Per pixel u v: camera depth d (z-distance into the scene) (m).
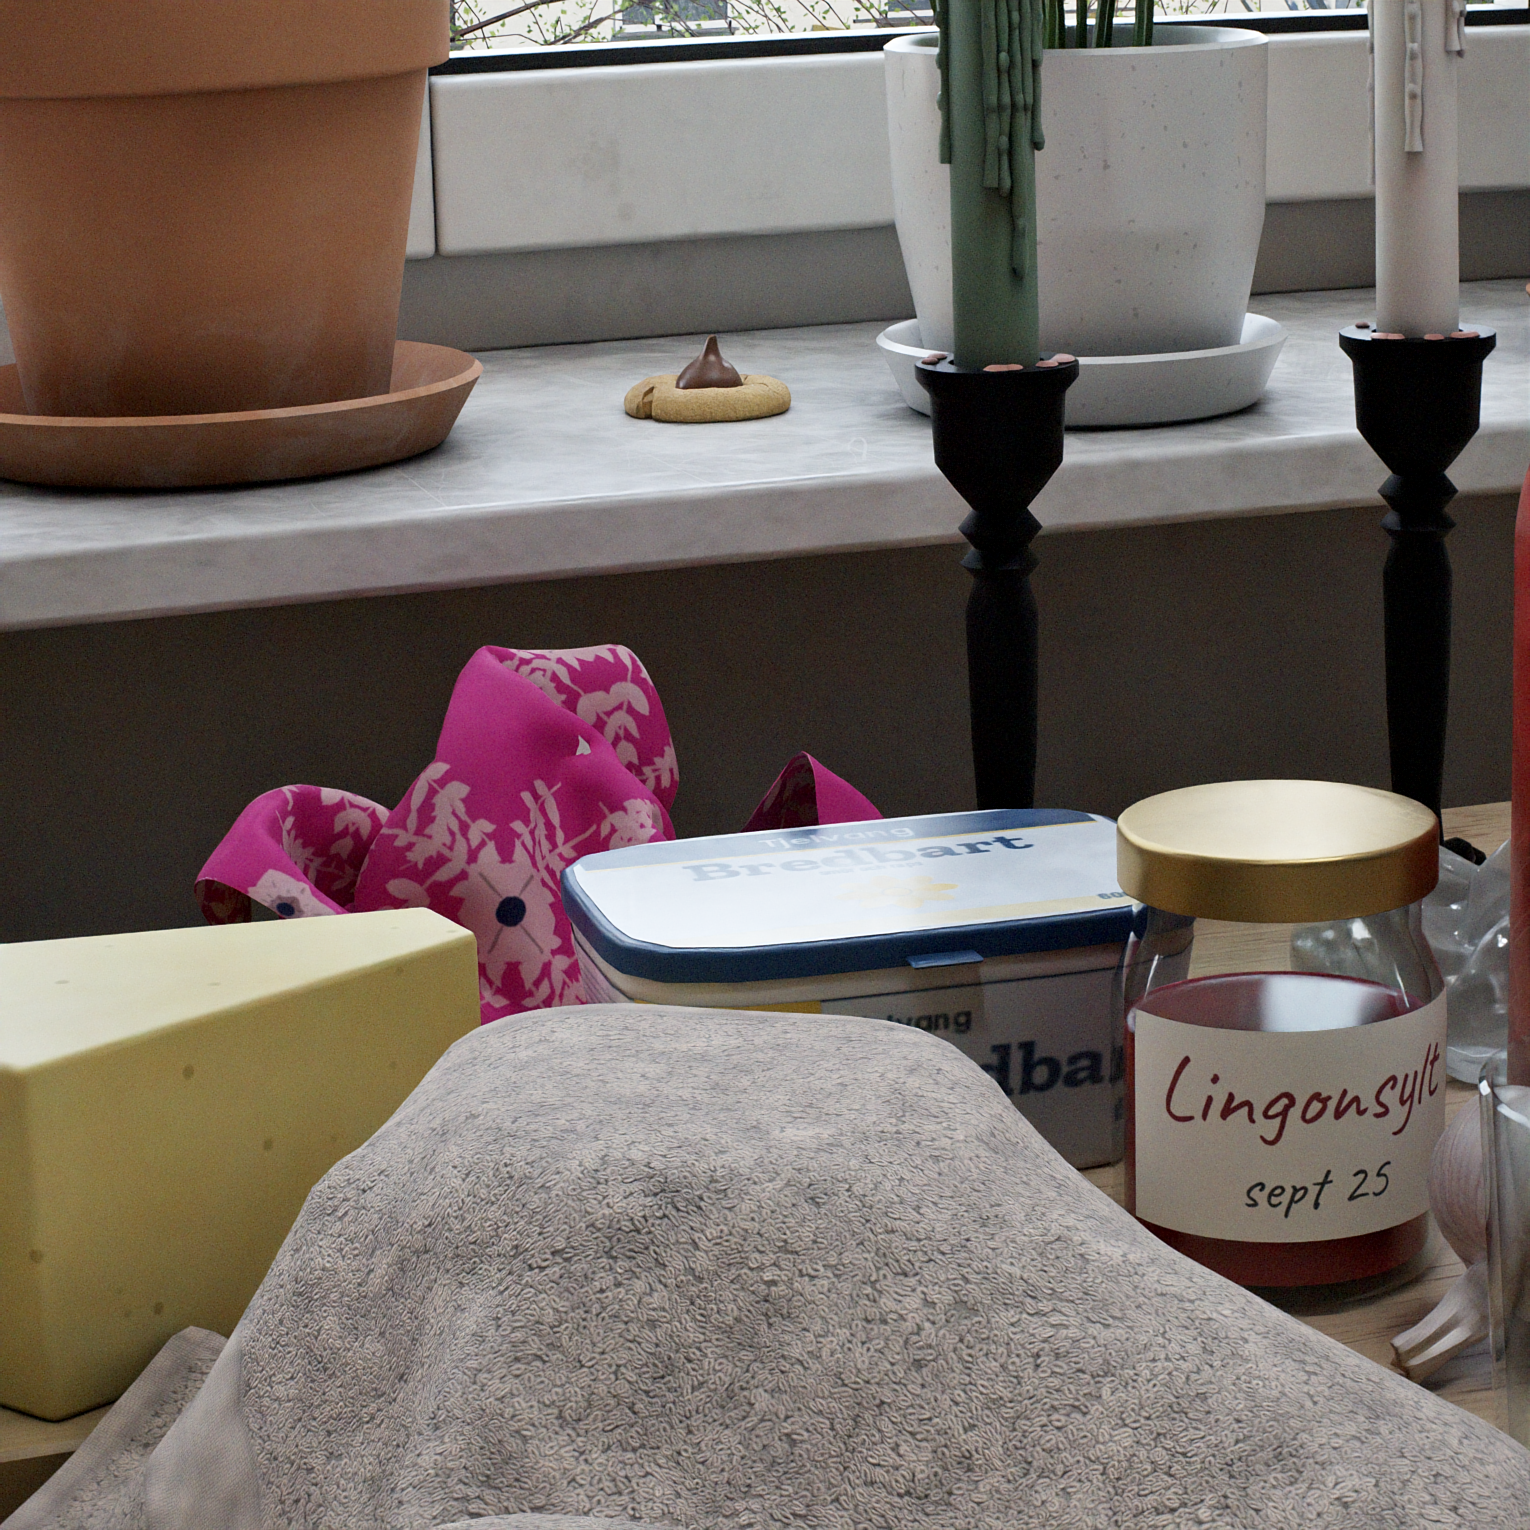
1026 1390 0.585
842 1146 0.620
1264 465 1.192
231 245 1.155
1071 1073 0.894
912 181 1.226
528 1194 0.617
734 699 1.393
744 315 1.458
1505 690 1.485
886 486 1.157
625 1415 0.590
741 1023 0.687
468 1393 0.599
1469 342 1.042
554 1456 0.589
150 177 1.145
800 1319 0.595
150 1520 0.669
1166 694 1.442
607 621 1.373
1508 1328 0.802
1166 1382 0.583
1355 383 1.062
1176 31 1.281
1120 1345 0.588
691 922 0.886
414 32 1.169
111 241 1.154
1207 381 1.215
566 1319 0.600
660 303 1.448
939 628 1.410
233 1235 0.762
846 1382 0.589
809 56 1.444
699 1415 0.589
